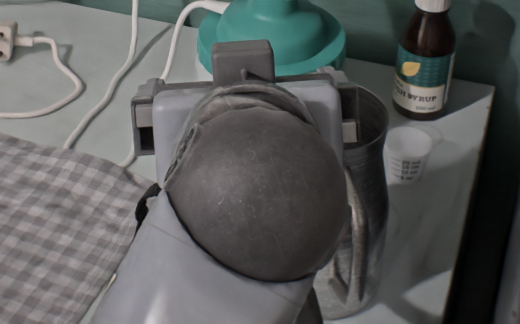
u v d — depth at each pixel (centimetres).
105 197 93.0
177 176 47.9
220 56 59.8
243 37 91.4
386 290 84.9
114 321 45.9
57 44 108.9
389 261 87.4
